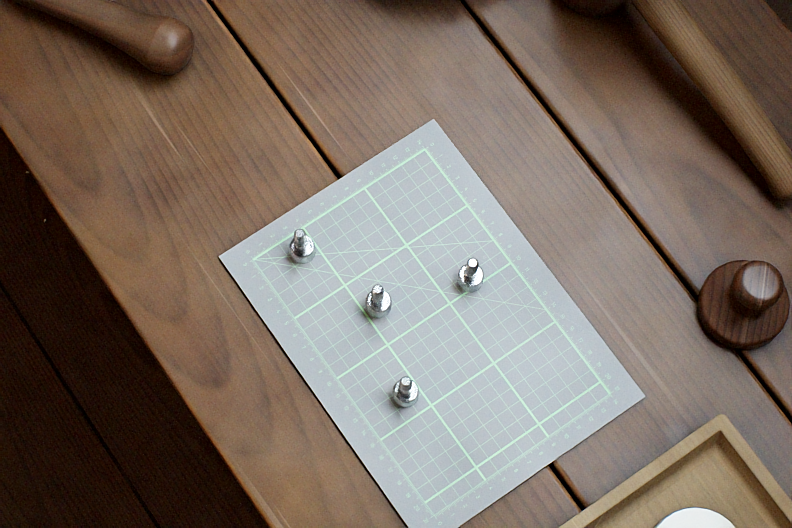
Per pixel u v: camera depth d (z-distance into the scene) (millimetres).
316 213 1085
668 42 1066
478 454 1035
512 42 1127
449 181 1092
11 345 1885
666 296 1070
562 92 1115
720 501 1019
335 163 1100
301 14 1134
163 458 1843
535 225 1085
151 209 1089
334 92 1115
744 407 1046
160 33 1084
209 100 1114
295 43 1127
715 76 1059
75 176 1097
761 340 1044
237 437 1041
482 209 1086
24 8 1136
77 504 1827
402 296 1067
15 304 1901
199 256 1079
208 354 1058
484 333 1059
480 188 1090
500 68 1121
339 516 1025
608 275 1074
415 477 1030
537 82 1117
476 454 1035
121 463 1842
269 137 1105
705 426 1020
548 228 1084
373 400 1046
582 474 1033
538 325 1061
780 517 1008
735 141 1104
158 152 1102
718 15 1133
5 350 1883
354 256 1076
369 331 1060
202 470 1839
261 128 1107
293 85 1117
